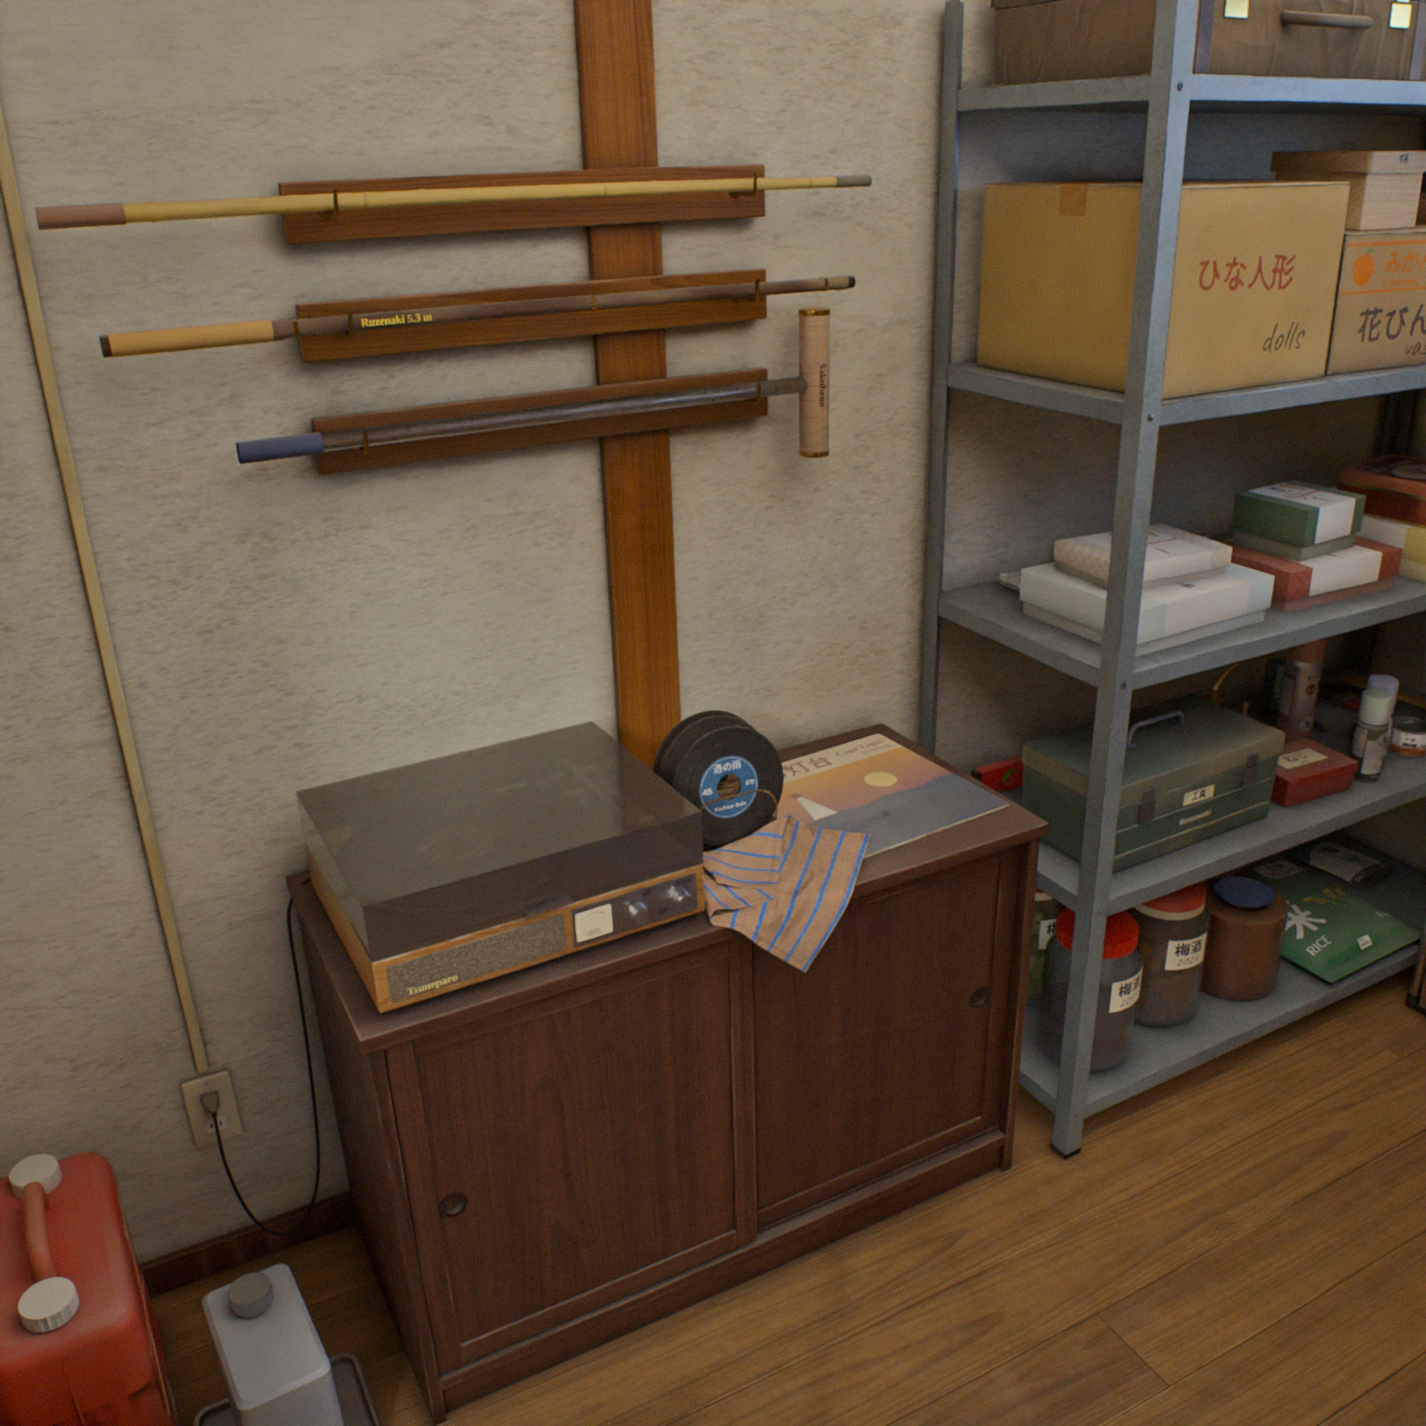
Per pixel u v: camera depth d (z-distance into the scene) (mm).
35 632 1706
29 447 1629
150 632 1778
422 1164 1723
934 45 2040
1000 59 2007
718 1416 1894
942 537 2357
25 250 1545
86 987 1903
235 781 1907
